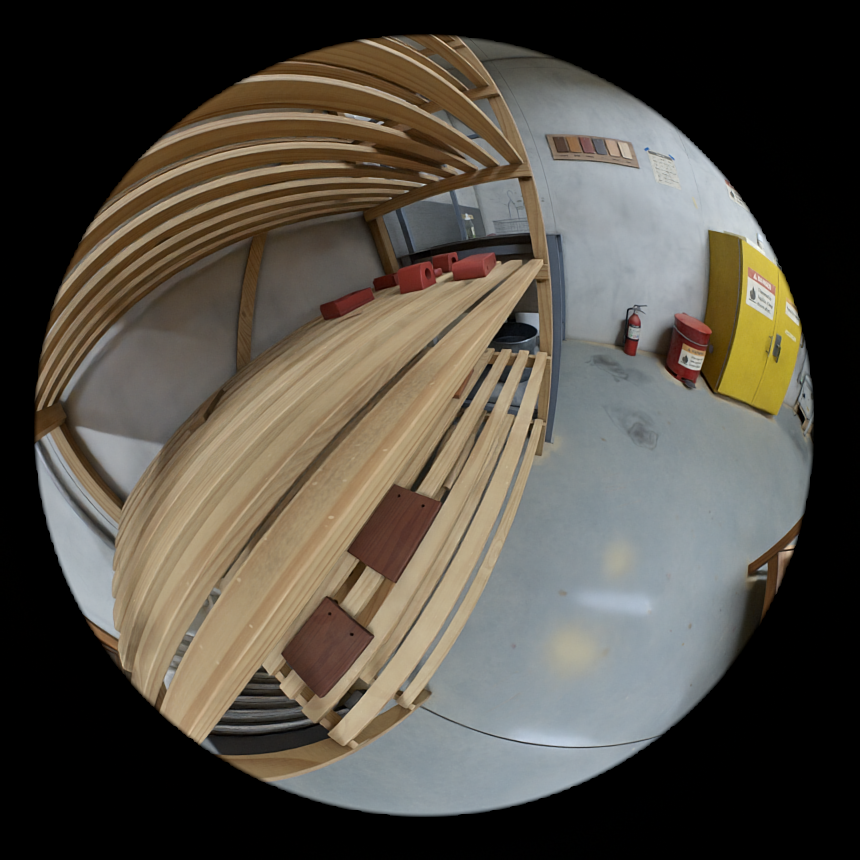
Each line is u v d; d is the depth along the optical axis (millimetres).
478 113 100
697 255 493
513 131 214
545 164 740
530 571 634
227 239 255
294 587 62
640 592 414
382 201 485
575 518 709
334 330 313
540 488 847
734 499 352
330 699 157
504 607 572
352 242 572
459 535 598
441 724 298
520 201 1055
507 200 1091
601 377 1199
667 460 685
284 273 441
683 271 668
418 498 386
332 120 81
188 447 200
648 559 477
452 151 241
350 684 182
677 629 226
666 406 872
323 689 164
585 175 657
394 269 697
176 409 302
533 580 608
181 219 97
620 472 758
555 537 688
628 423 906
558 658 385
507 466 398
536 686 336
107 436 152
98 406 126
